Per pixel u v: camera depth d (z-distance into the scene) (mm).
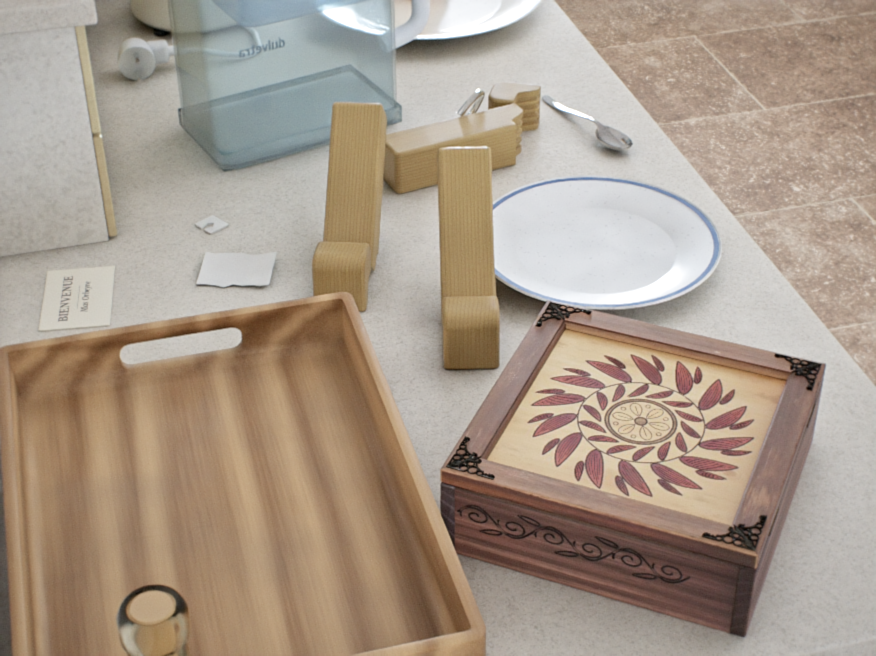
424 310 1188
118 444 1049
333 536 972
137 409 1081
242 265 1239
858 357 2642
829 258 2900
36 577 941
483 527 942
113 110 1471
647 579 910
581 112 1457
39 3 1140
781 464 929
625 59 3619
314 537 971
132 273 1236
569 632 911
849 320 2733
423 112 1461
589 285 1199
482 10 1633
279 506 996
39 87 1182
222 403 1085
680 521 889
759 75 3542
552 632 911
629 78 3536
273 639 900
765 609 924
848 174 3161
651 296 1170
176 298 1205
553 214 1287
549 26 1619
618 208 1292
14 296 1210
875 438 1056
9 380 1042
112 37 1607
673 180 1350
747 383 1006
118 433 1059
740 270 1230
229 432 1059
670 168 1367
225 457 1037
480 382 1112
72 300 1202
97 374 1098
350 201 1222
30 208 1240
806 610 923
